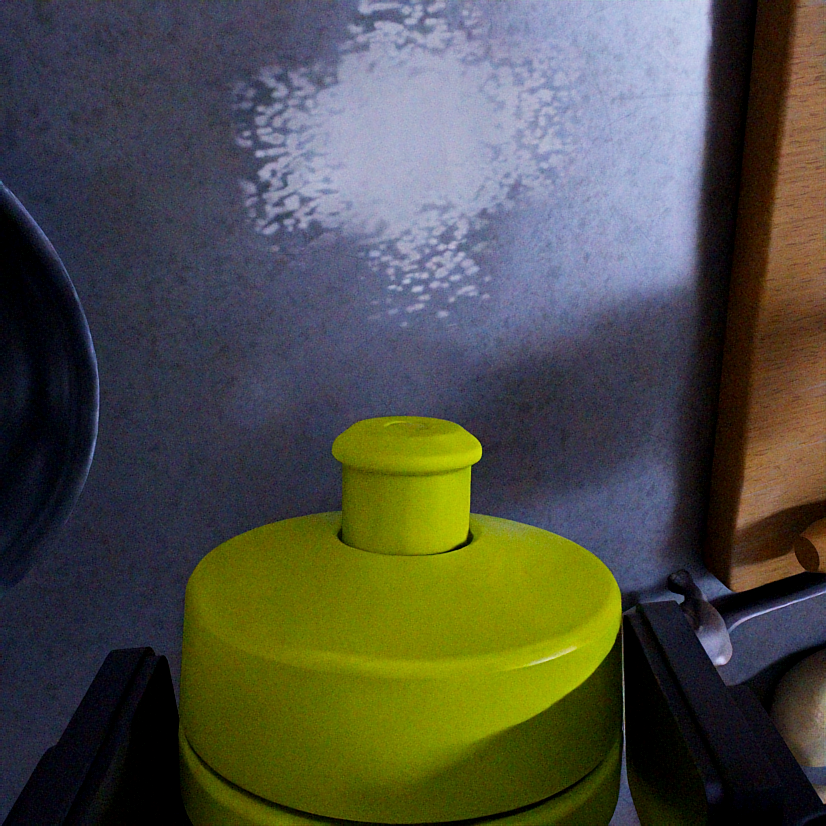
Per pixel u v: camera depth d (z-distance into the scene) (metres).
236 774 0.106
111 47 0.287
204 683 0.111
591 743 0.111
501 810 0.103
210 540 0.378
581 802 0.110
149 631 0.387
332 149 0.325
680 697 0.105
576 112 0.352
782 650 0.548
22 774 0.396
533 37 0.333
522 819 0.105
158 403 0.344
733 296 0.411
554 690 0.105
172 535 0.370
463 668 0.100
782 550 0.472
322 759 0.101
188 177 0.312
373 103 0.323
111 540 0.362
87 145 0.297
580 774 0.109
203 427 0.355
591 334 0.400
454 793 0.101
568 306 0.389
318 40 0.308
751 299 0.400
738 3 0.356
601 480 0.439
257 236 0.329
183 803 0.120
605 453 0.433
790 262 0.390
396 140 0.331
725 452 0.444
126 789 0.107
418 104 0.328
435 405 0.387
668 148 0.373
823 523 0.441
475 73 0.331
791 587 0.527
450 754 0.100
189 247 0.323
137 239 0.315
